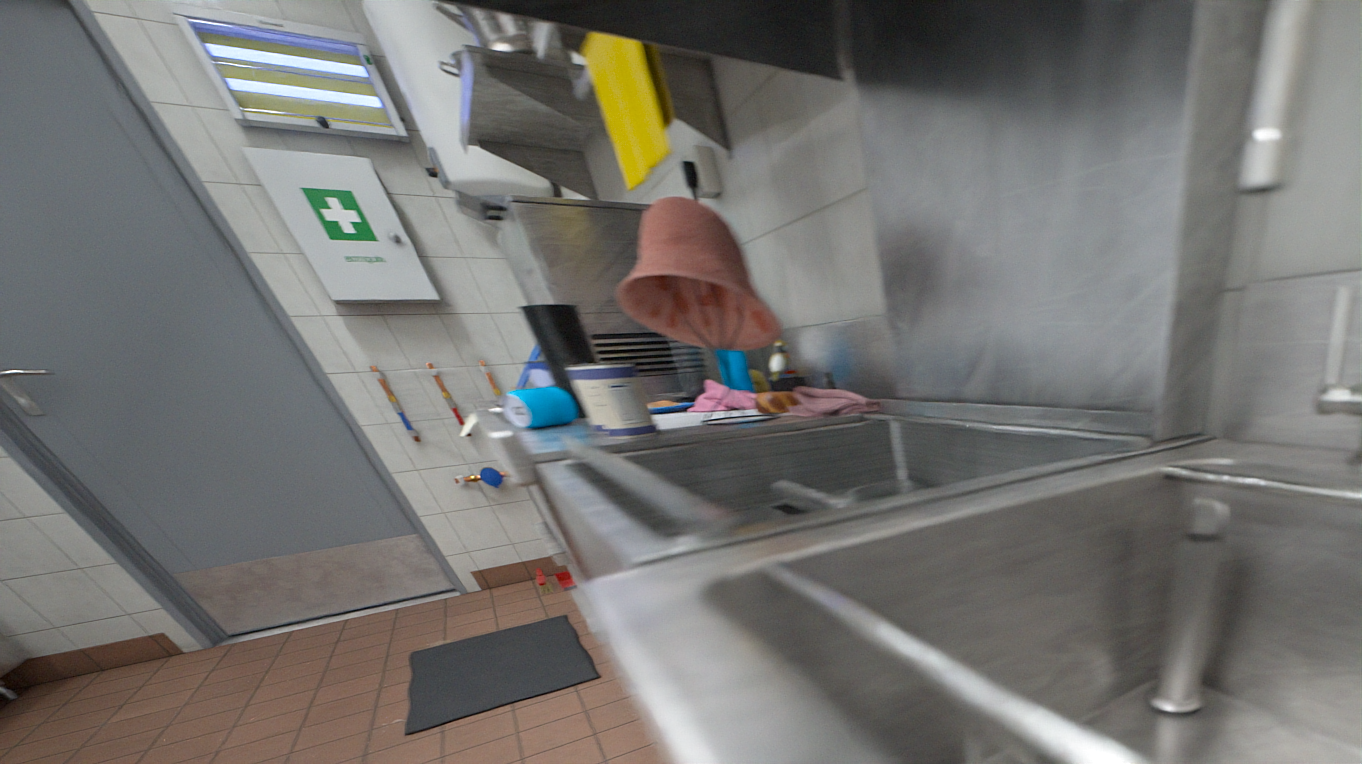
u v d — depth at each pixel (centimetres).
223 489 248.6
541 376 122.6
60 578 228.2
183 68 199.0
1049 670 60.1
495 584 312.3
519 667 225.3
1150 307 61.3
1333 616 56.2
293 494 261.1
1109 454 62.7
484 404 195.9
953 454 95.9
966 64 66.1
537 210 121.8
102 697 222.6
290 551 268.0
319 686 221.2
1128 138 56.1
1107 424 68.1
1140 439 63.4
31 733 201.3
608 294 134.2
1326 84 50.2
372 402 257.9
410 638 257.5
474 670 225.0
